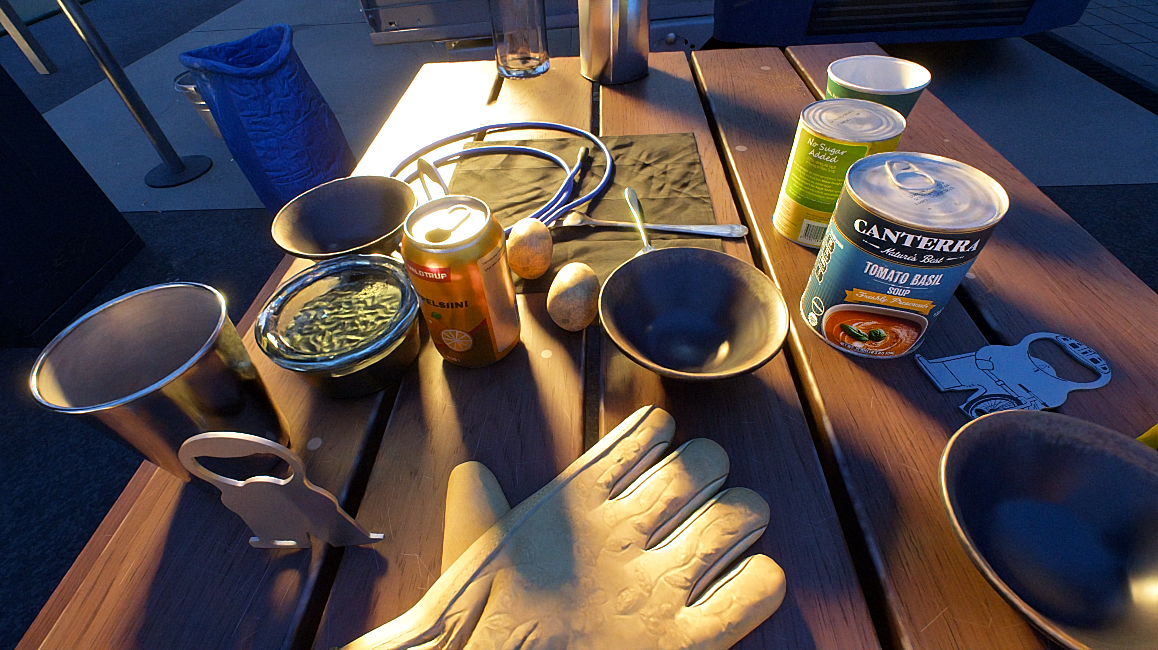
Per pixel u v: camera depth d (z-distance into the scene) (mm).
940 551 272
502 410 352
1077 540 259
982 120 2063
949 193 313
